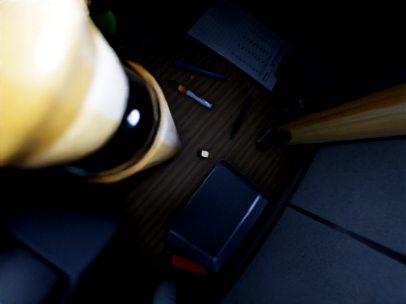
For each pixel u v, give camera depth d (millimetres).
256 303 167
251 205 257
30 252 96
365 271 105
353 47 364
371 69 251
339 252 132
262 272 195
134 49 384
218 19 280
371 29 335
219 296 224
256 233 258
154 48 257
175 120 252
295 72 302
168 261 231
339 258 128
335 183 190
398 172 127
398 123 99
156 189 239
